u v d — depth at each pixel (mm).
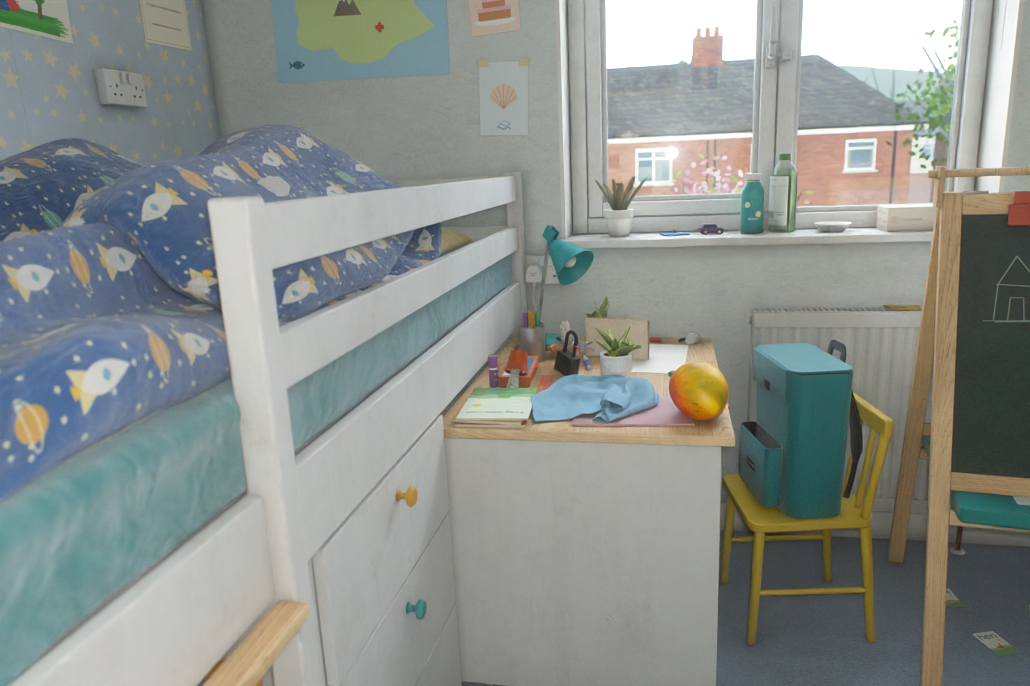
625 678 1586
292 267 967
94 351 630
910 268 2116
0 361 610
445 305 1585
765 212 2311
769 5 2170
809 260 2163
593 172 2380
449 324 1615
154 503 697
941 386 1641
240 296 780
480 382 1832
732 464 2355
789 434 1727
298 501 867
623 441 1454
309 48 2292
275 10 2284
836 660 1764
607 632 1567
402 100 2278
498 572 1583
